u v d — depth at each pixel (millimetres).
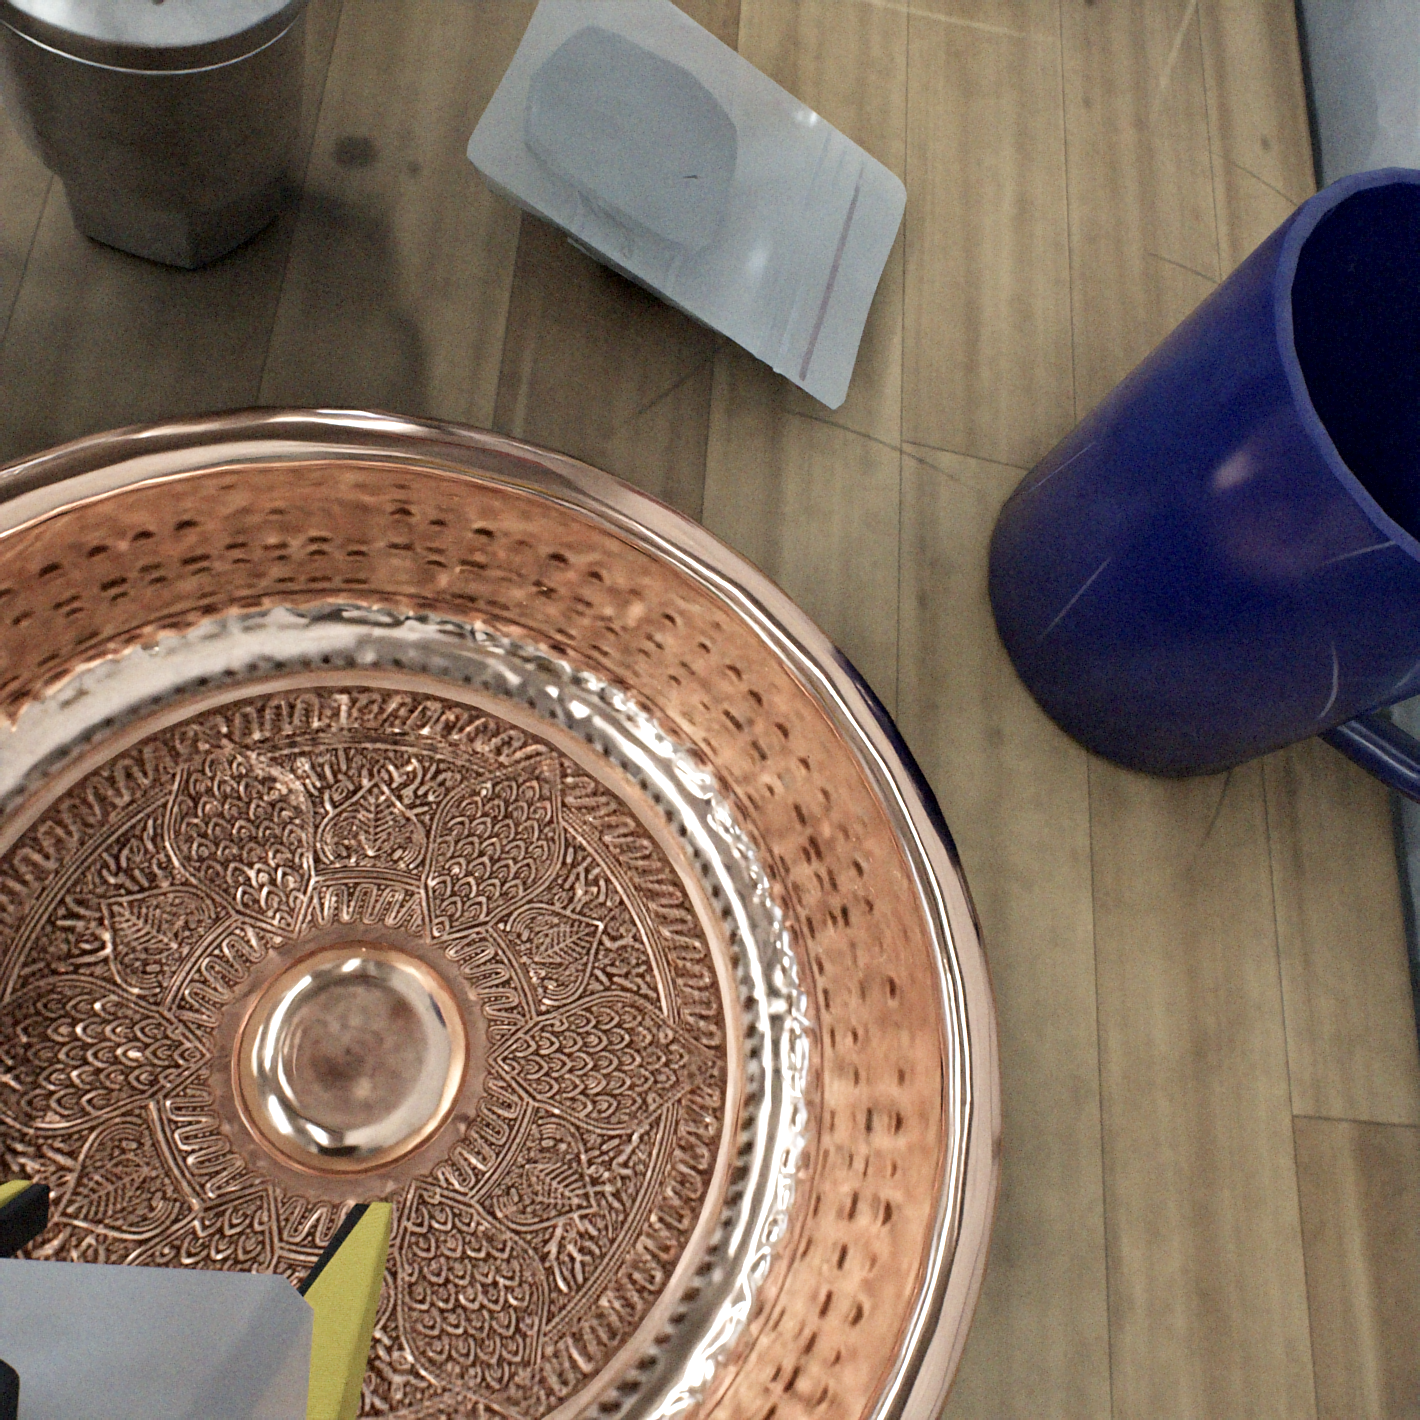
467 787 230
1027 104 329
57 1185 193
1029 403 298
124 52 188
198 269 248
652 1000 228
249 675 225
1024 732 270
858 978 221
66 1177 194
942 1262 190
